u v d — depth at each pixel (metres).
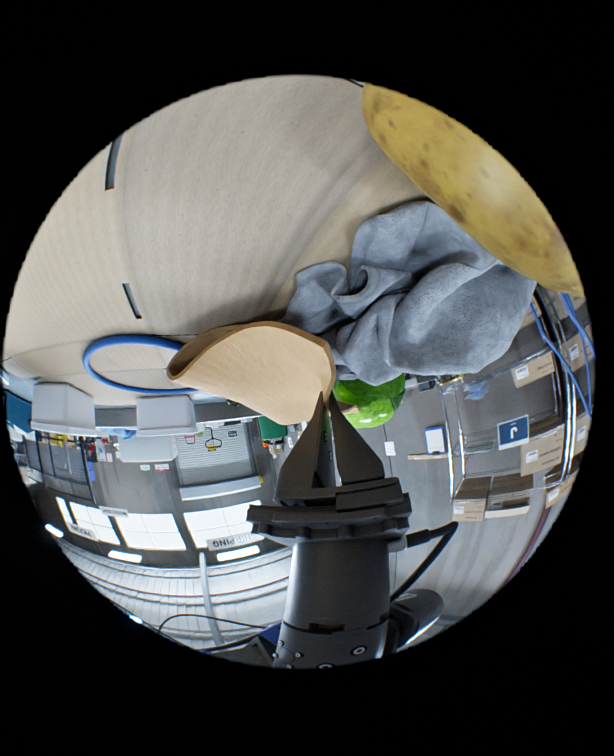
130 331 0.092
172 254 0.056
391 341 0.111
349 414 0.278
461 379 1.299
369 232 0.059
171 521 3.698
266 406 0.216
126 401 0.258
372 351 0.137
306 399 0.201
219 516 4.606
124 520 2.683
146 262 0.053
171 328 0.108
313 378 0.148
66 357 0.070
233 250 0.066
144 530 2.963
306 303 0.102
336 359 0.143
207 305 0.098
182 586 1.833
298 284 0.093
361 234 0.060
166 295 0.078
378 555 0.051
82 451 1.091
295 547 0.069
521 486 0.351
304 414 0.255
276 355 0.126
